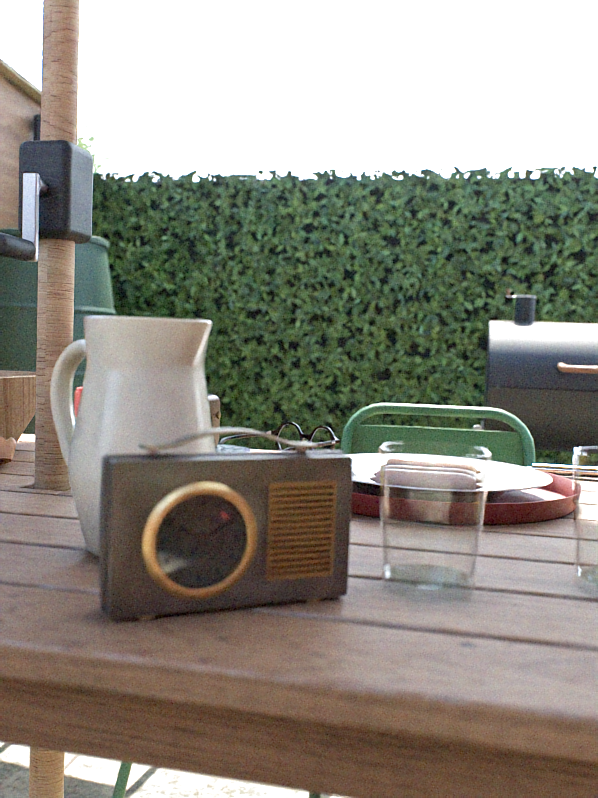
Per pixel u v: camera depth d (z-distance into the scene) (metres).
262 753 0.444
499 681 0.382
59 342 0.836
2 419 1.049
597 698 0.367
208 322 0.566
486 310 3.541
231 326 3.782
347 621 0.465
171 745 0.456
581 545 0.674
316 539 0.489
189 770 0.455
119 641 0.415
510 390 2.595
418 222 3.580
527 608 0.497
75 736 0.470
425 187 3.565
